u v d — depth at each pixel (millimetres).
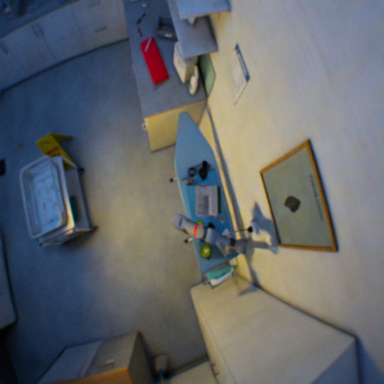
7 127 2389
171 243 2517
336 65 613
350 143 625
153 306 2321
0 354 1608
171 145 2766
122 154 2633
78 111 2638
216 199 1780
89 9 2193
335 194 736
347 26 528
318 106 743
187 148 1874
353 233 664
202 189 1798
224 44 1412
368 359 585
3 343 1742
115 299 2258
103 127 2658
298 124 884
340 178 698
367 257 602
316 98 744
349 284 702
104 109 2708
